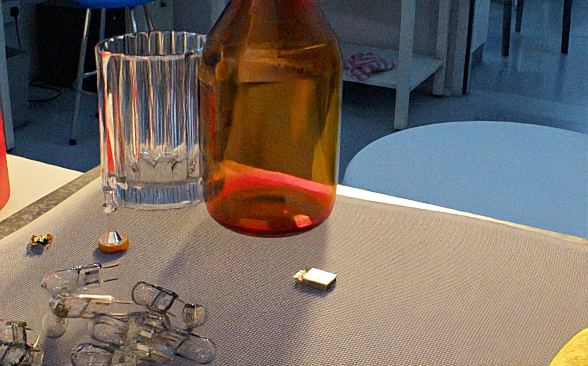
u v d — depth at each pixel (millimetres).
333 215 520
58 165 2728
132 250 471
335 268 459
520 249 481
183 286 437
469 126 2415
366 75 3156
